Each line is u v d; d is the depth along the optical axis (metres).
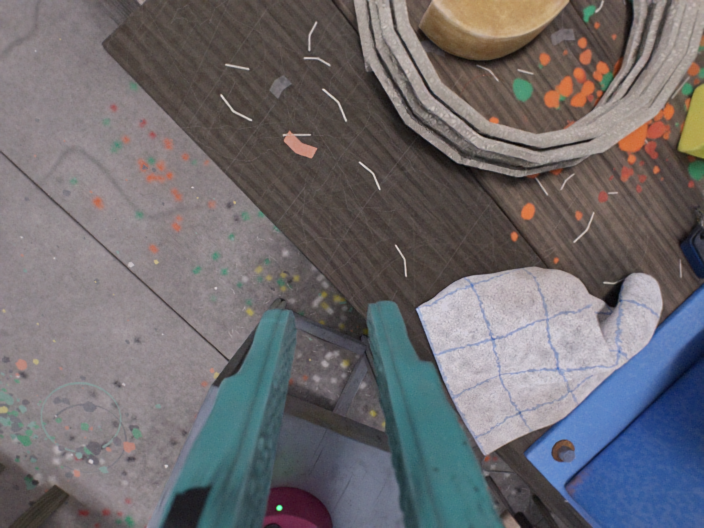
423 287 0.236
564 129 0.212
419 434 0.057
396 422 0.060
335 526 0.442
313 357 1.062
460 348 0.229
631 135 0.237
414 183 0.226
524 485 1.210
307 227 0.222
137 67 0.199
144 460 1.046
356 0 0.199
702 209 0.252
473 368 0.238
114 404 1.013
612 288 0.253
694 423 0.230
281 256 1.010
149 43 0.198
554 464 0.260
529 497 1.220
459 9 0.188
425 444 0.055
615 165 0.240
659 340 0.256
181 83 0.203
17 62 0.871
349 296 0.231
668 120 0.240
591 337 0.213
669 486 0.214
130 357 1.000
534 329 0.224
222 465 0.053
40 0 0.858
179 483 0.051
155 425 1.035
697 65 0.237
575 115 0.232
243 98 0.208
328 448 0.426
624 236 0.248
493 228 0.236
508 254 0.240
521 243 0.240
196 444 0.058
